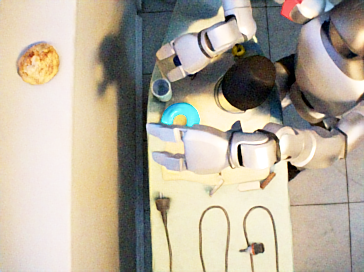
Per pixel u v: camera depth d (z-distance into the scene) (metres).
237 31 1.005
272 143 0.795
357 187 2.041
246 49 1.287
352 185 2.044
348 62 0.988
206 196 1.224
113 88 1.696
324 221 2.027
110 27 1.673
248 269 1.180
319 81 1.072
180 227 1.215
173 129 0.851
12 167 0.965
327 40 1.009
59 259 0.922
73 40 1.008
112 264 1.562
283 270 1.172
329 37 0.949
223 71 1.280
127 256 1.826
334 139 0.895
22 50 1.012
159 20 2.264
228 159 0.812
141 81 2.205
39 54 0.975
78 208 1.209
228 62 1.283
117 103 1.758
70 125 0.972
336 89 1.035
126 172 1.884
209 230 1.207
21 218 0.944
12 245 0.935
